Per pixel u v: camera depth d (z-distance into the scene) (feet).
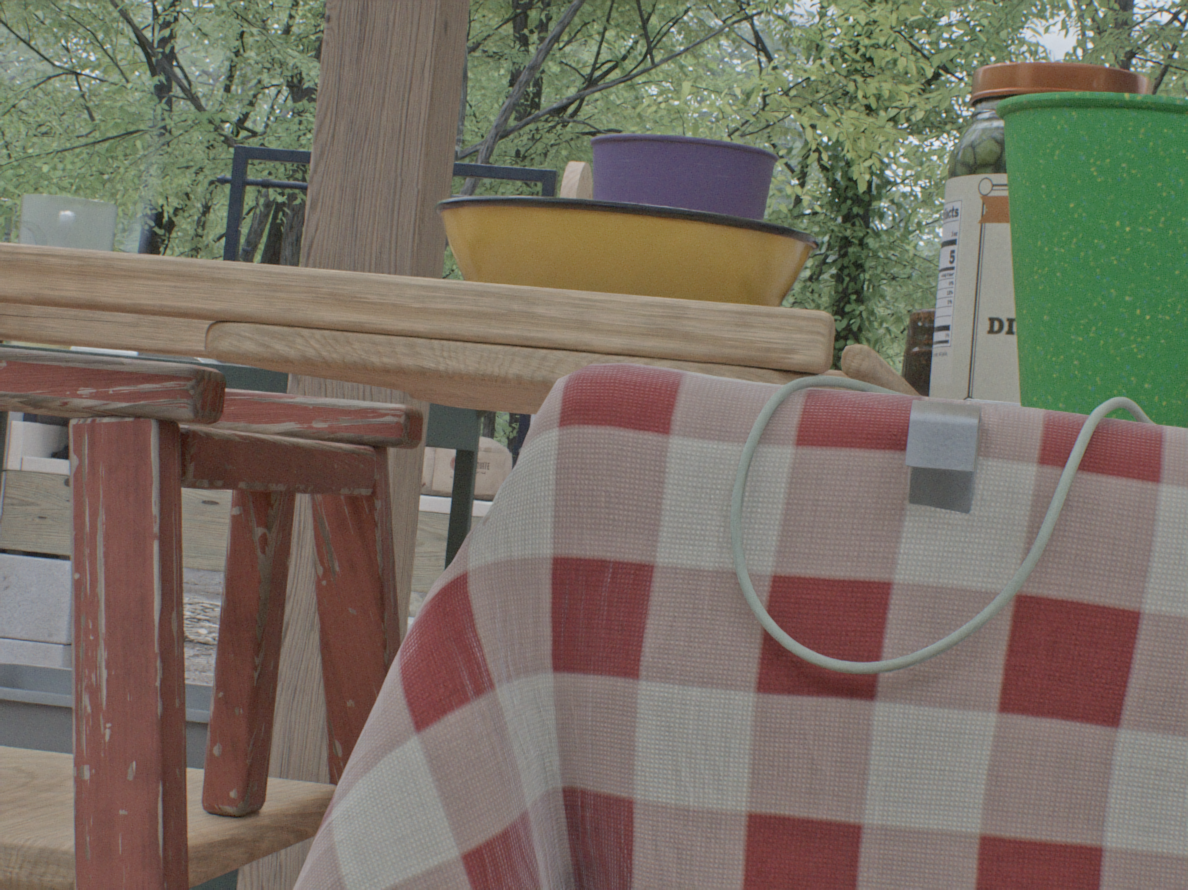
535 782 2.212
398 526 10.321
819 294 51.285
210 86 105.408
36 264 3.284
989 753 2.109
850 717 2.133
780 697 2.144
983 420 2.158
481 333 3.190
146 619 3.338
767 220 48.319
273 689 3.968
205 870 3.665
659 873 2.166
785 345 3.128
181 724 3.395
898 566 2.130
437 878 2.083
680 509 2.180
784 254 3.519
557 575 2.226
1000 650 2.112
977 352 3.698
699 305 3.149
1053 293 2.642
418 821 2.091
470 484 12.368
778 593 2.148
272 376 10.937
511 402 3.978
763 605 2.150
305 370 3.414
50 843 3.496
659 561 2.187
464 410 12.077
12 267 3.289
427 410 10.612
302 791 4.273
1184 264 2.613
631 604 2.198
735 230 3.438
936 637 2.120
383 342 3.209
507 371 3.181
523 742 2.201
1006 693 2.109
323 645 4.463
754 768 2.150
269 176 50.323
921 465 2.084
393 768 2.110
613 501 2.205
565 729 2.233
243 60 50.843
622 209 3.387
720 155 4.138
